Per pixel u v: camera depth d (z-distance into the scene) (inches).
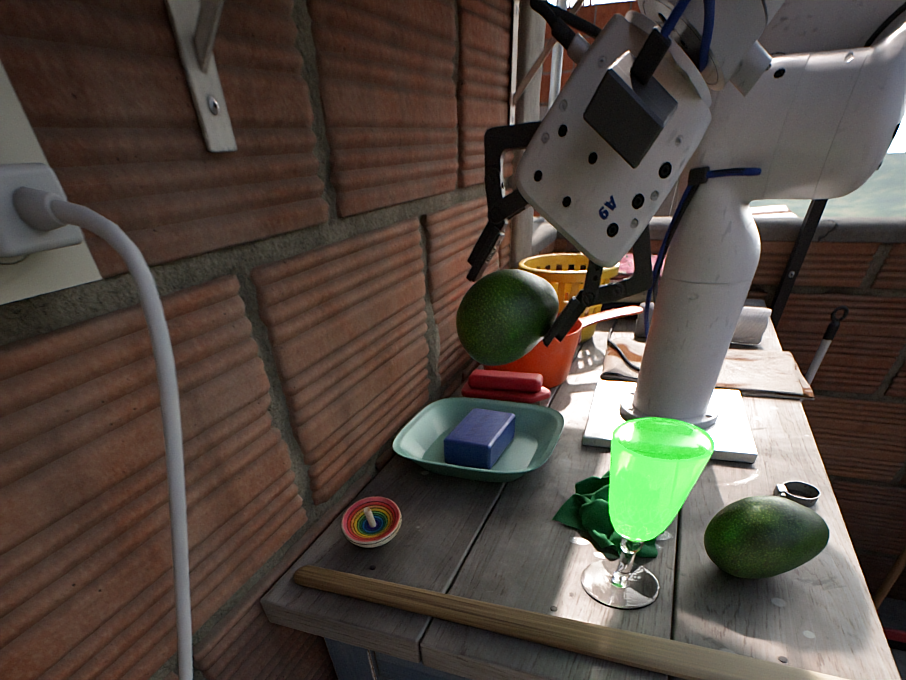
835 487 52.57
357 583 16.42
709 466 21.90
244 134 12.28
